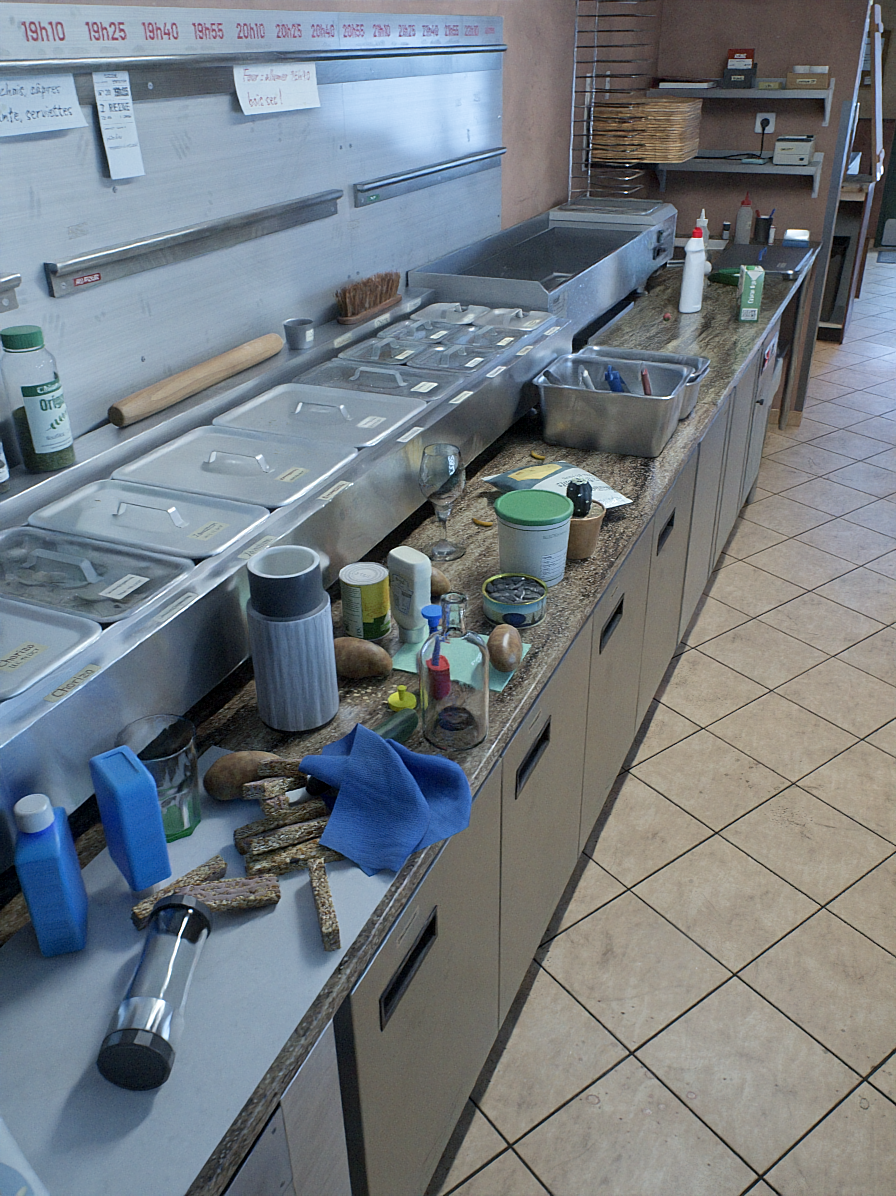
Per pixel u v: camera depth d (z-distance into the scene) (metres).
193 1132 0.871
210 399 1.822
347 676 1.477
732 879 2.323
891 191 8.820
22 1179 0.783
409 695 1.432
